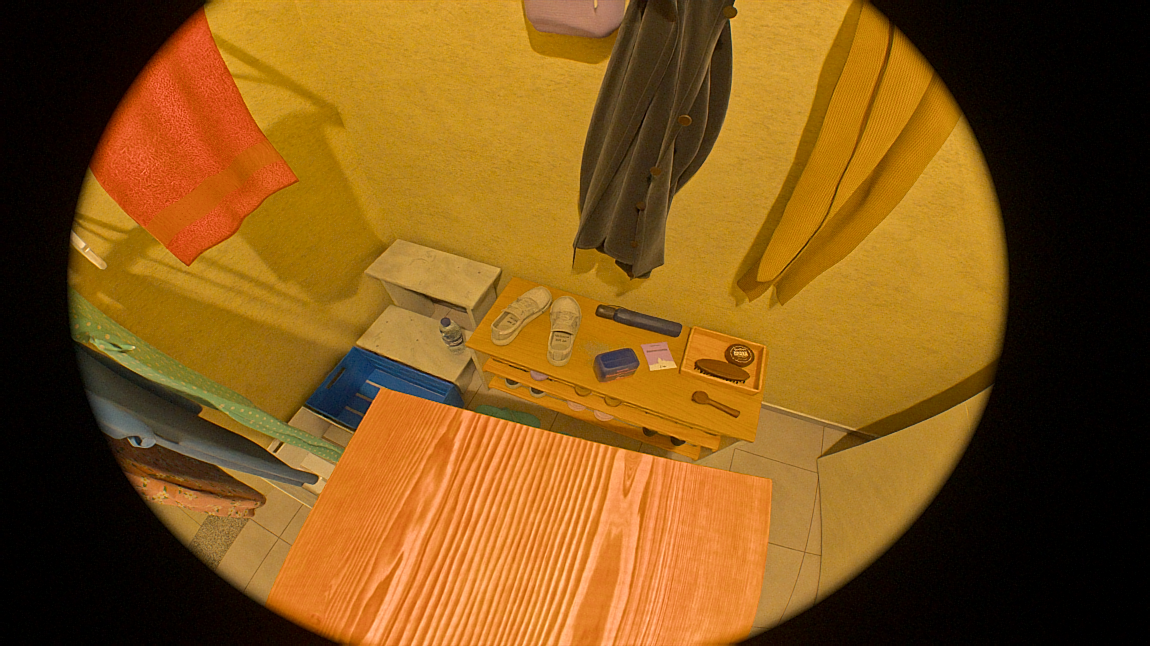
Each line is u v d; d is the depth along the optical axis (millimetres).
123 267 651
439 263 1305
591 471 450
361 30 758
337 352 1372
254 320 999
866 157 494
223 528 1152
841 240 673
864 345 963
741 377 1018
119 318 669
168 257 734
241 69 717
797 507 1203
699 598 356
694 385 1051
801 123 603
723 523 407
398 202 1242
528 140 852
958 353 839
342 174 1099
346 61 842
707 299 1064
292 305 1107
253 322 998
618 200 701
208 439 518
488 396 1499
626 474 447
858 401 1178
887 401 1117
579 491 436
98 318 355
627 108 559
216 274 853
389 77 841
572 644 331
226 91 454
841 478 1136
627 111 562
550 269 1230
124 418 307
